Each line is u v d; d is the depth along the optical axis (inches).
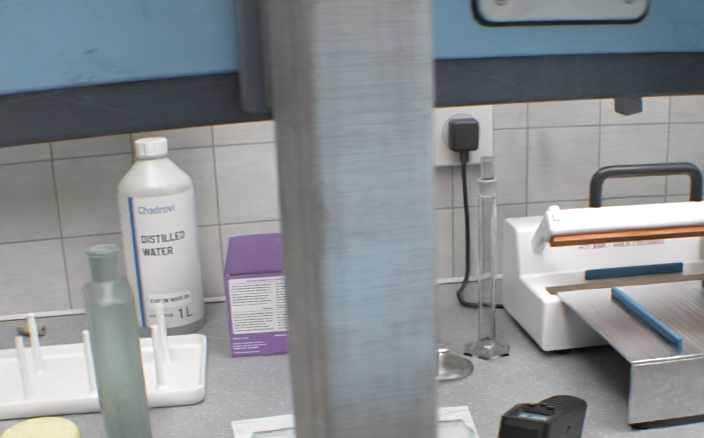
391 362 12.82
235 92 14.09
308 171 11.85
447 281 52.02
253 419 37.01
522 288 43.66
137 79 13.47
